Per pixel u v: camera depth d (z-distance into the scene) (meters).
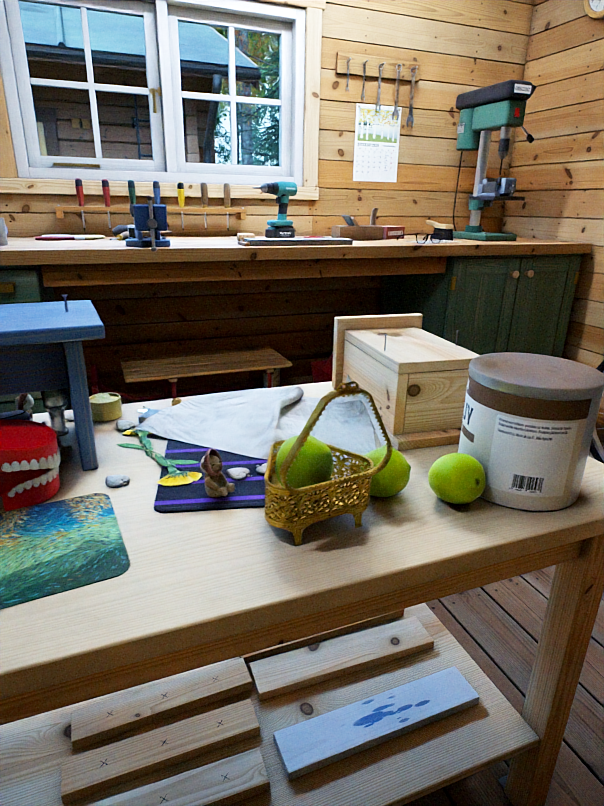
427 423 0.835
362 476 0.578
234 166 2.357
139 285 2.330
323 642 1.020
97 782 0.766
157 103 2.167
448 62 2.500
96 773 0.778
